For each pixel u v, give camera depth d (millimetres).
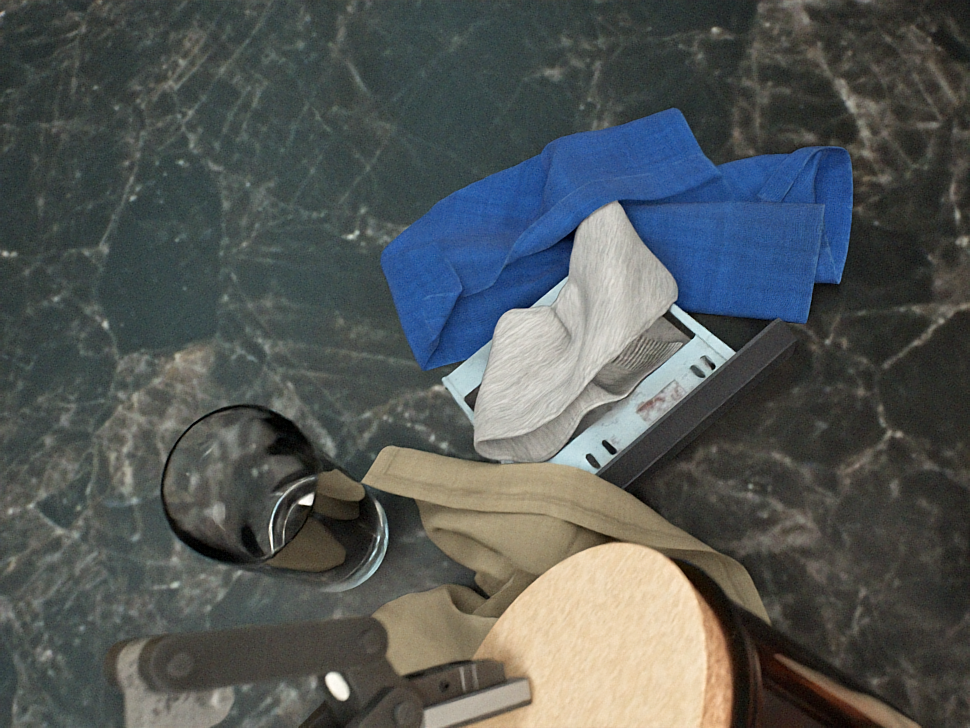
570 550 514
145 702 233
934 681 528
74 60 674
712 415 546
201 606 578
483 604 528
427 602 549
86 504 599
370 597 569
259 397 604
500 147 626
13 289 638
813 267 573
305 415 598
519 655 310
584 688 281
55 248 642
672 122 603
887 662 533
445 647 549
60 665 578
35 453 610
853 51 617
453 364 596
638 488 568
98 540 593
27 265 641
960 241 582
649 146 600
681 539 534
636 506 534
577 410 537
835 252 587
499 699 286
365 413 595
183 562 585
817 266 575
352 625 260
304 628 252
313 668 251
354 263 618
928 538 545
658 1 639
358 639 261
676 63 628
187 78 662
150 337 621
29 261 642
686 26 633
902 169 596
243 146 645
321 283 617
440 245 595
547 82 634
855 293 581
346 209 627
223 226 633
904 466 556
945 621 534
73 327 628
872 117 606
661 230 575
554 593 313
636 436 535
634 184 579
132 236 638
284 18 665
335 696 270
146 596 582
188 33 670
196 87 659
